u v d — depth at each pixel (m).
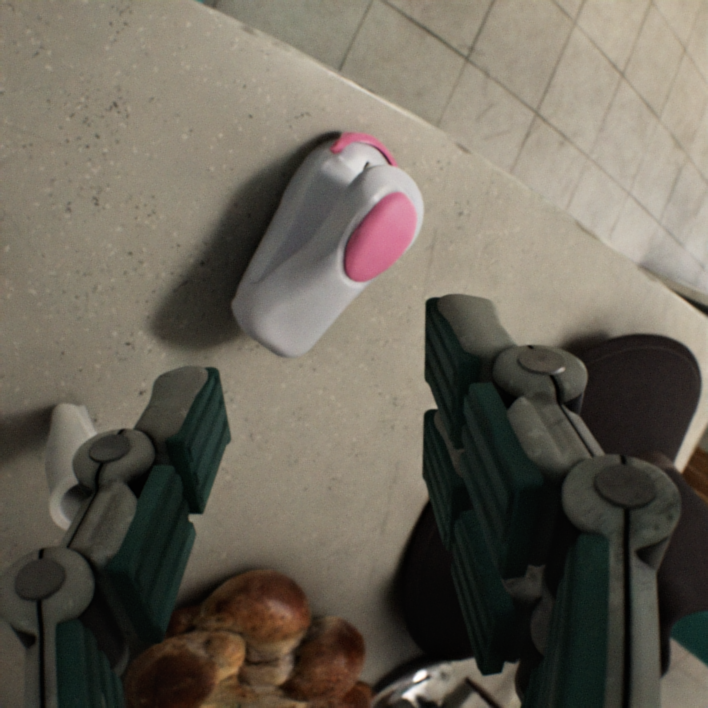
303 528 0.339
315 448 0.316
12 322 0.199
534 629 0.080
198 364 0.254
